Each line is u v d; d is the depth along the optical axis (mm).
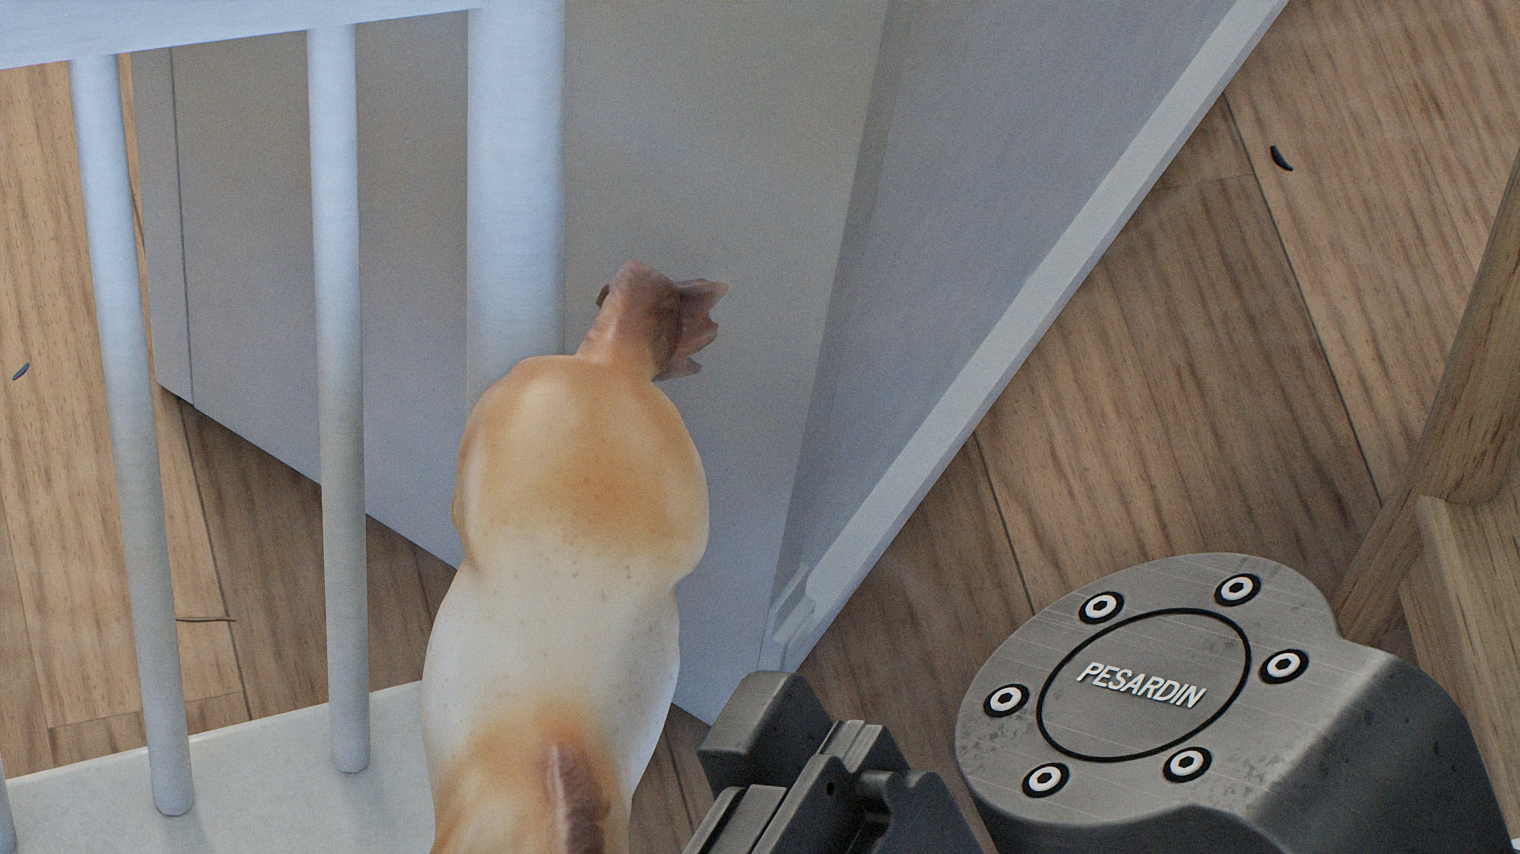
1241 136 2013
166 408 1930
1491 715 1356
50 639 1873
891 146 1533
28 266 1964
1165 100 1990
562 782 750
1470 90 2030
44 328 1949
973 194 1715
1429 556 1397
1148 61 1898
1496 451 1363
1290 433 1935
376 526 1903
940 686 1870
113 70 1049
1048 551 1903
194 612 1881
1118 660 546
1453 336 1962
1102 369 1949
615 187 1537
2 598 1882
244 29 1041
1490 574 1379
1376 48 2040
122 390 1152
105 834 1326
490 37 1059
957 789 1847
